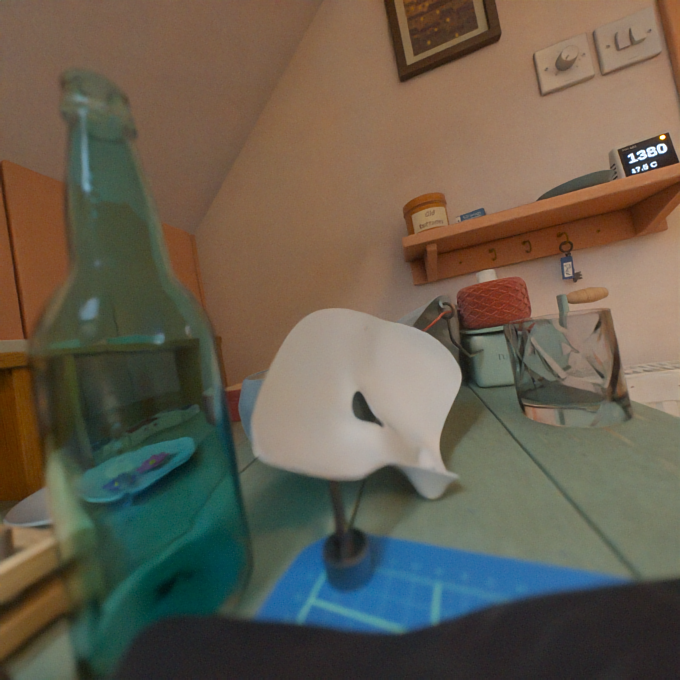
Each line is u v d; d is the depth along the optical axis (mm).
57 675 103
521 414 263
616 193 408
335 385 203
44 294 431
